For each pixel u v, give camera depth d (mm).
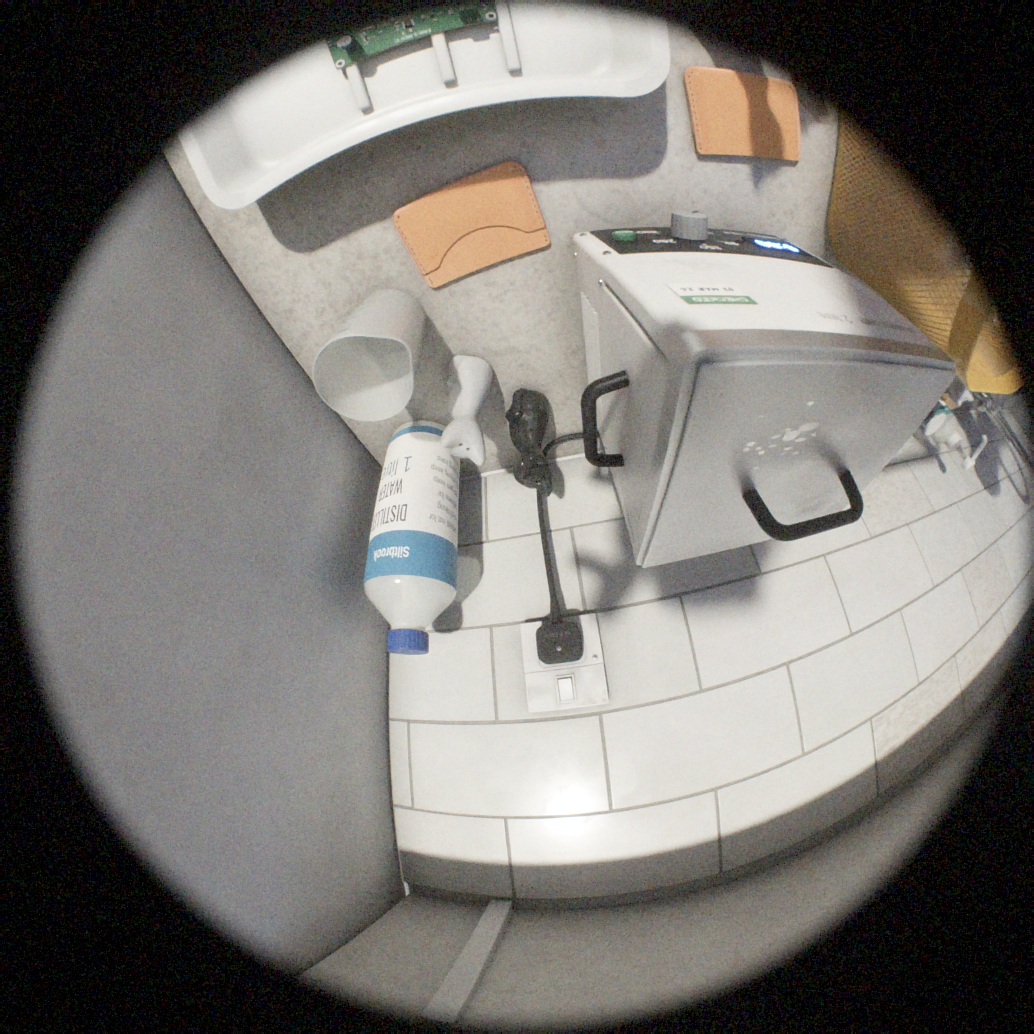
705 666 256
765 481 135
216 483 155
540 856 193
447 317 235
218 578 148
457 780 245
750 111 68
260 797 116
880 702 172
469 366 258
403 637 235
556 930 129
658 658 271
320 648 229
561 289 222
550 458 409
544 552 315
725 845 160
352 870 147
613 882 166
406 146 111
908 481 269
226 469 164
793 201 123
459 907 165
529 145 120
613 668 276
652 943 92
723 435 105
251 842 89
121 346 72
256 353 190
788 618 253
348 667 257
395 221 155
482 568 357
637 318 113
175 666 100
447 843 209
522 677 289
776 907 78
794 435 105
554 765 240
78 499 57
